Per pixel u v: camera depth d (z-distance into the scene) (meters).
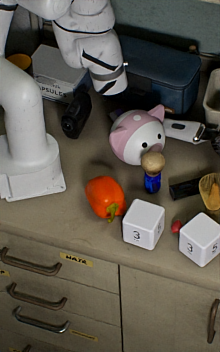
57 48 1.870
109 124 1.806
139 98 1.802
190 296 1.616
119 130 1.630
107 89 1.705
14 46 2.091
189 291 1.603
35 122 1.552
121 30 1.930
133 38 1.826
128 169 1.712
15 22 2.024
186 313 1.671
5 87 1.499
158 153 1.605
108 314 1.793
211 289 1.535
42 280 1.784
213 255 1.534
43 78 1.808
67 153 1.751
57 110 1.843
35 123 1.553
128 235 1.558
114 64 1.651
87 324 1.865
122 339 1.874
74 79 1.794
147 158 1.593
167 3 1.819
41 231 1.610
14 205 1.657
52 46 2.000
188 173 1.698
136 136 1.630
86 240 1.589
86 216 1.630
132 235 1.552
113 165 1.722
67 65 1.828
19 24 2.024
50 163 1.631
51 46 2.000
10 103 1.504
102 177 1.612
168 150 1.745
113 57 1.636
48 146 1.656
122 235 1.594
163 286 1.624
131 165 1.720
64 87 1.808
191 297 1.617
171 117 1.805
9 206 1.656
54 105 1.855
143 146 1.634
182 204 1.642
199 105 1.836
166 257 1.554
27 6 1.438
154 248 1.570
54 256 1.688
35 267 1.752
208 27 1.828
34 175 1.625
